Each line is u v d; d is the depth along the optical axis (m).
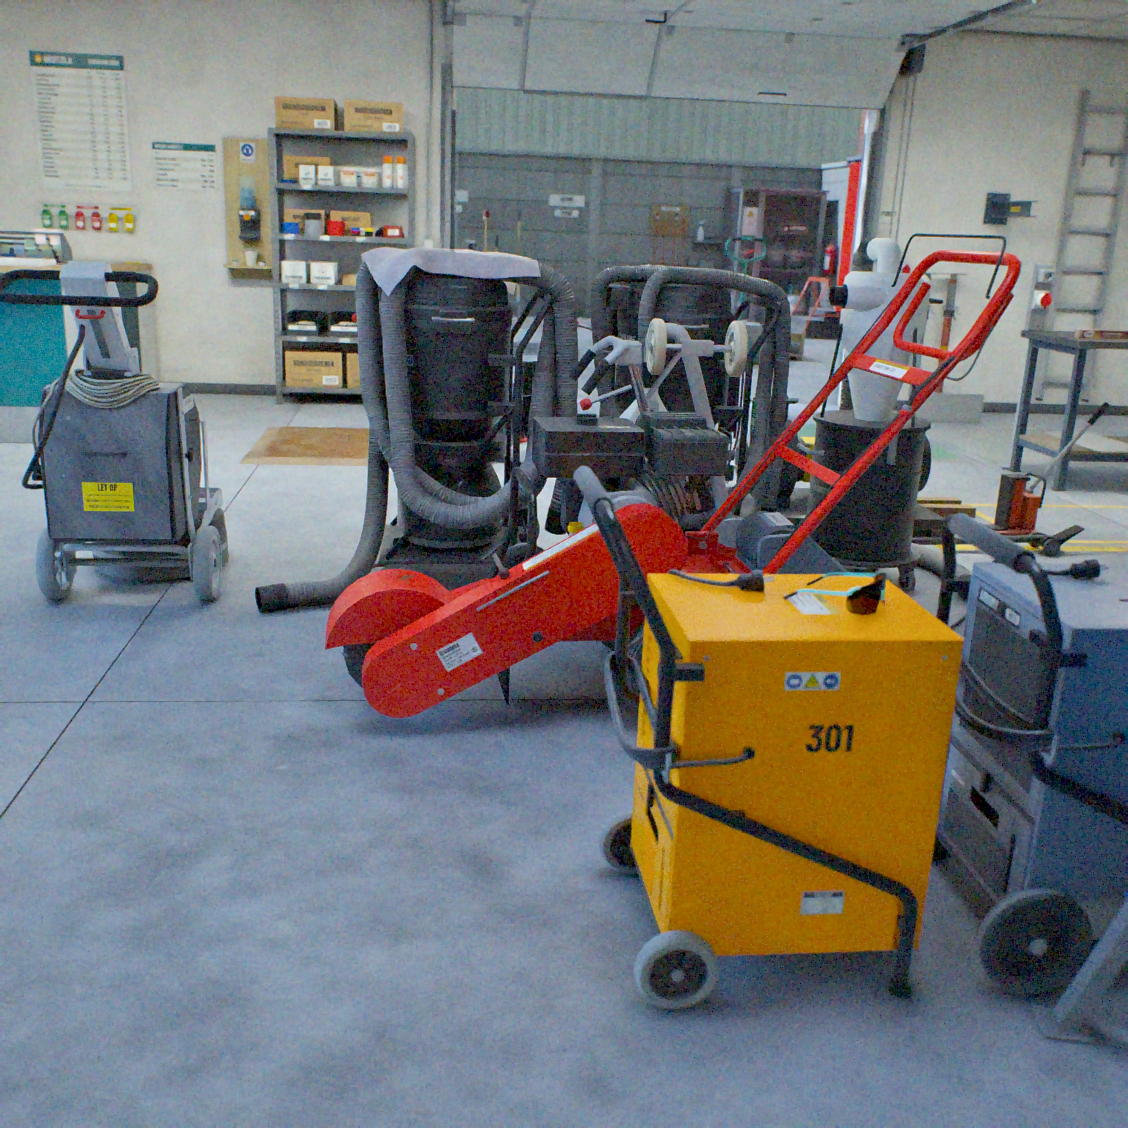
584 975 2.022
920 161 8.412
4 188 7.834
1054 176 8.543
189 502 3.792
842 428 4.136
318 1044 1.826
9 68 7.628
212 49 7.720
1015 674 2.062
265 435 6.834
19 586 3.966
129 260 8.049
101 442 3.522
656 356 3.474
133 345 7.810
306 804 2.572
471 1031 1.870
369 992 1.954
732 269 16.390
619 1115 1.705
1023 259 8.699
